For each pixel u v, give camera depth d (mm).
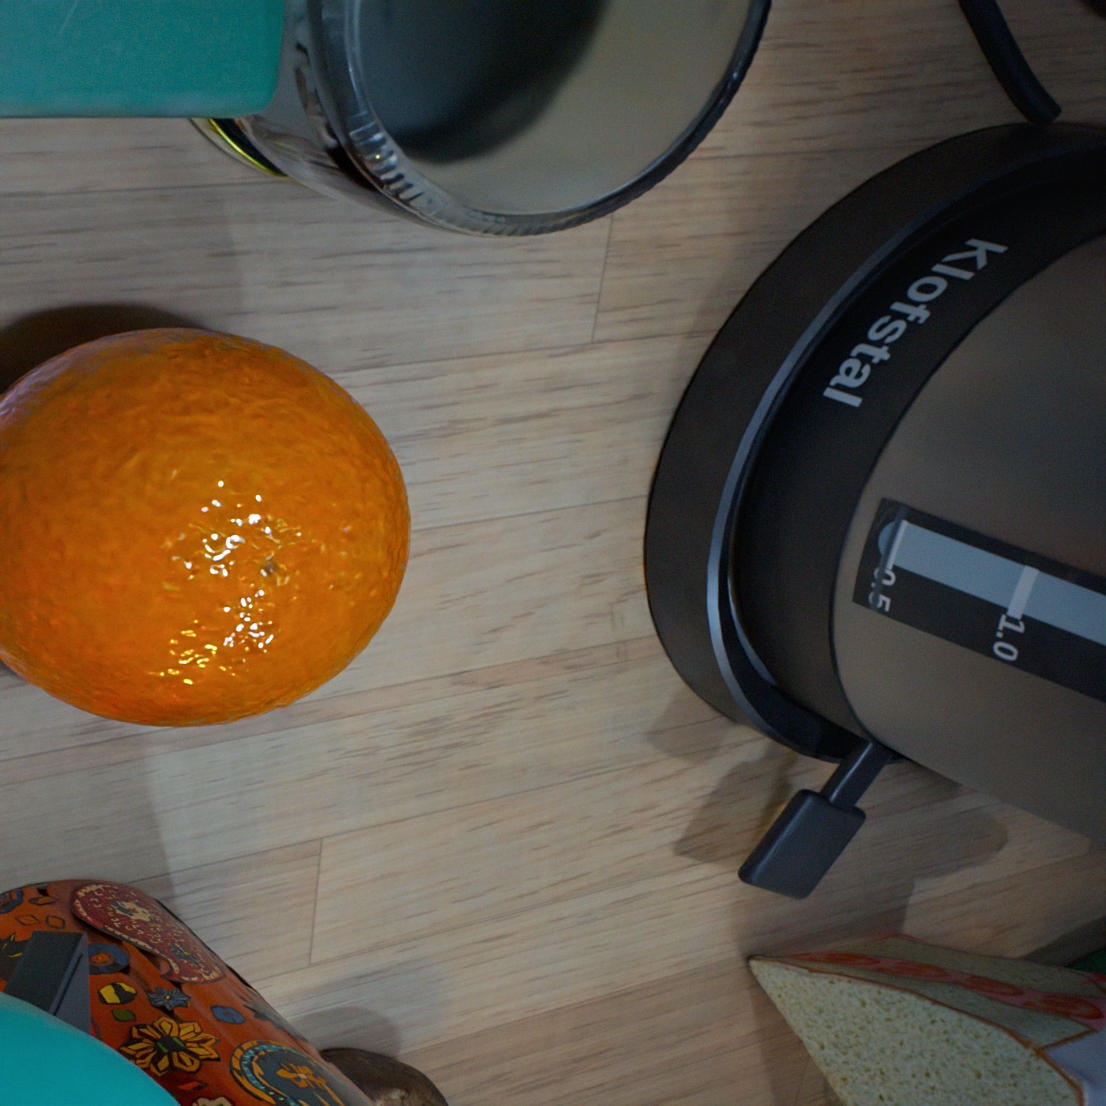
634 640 454
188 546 289
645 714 469
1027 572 365
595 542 431
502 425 401
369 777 435
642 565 442
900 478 387
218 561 290
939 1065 485
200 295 351
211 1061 348
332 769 428
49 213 329
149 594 291
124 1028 357
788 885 463
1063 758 377
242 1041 356
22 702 378
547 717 453
